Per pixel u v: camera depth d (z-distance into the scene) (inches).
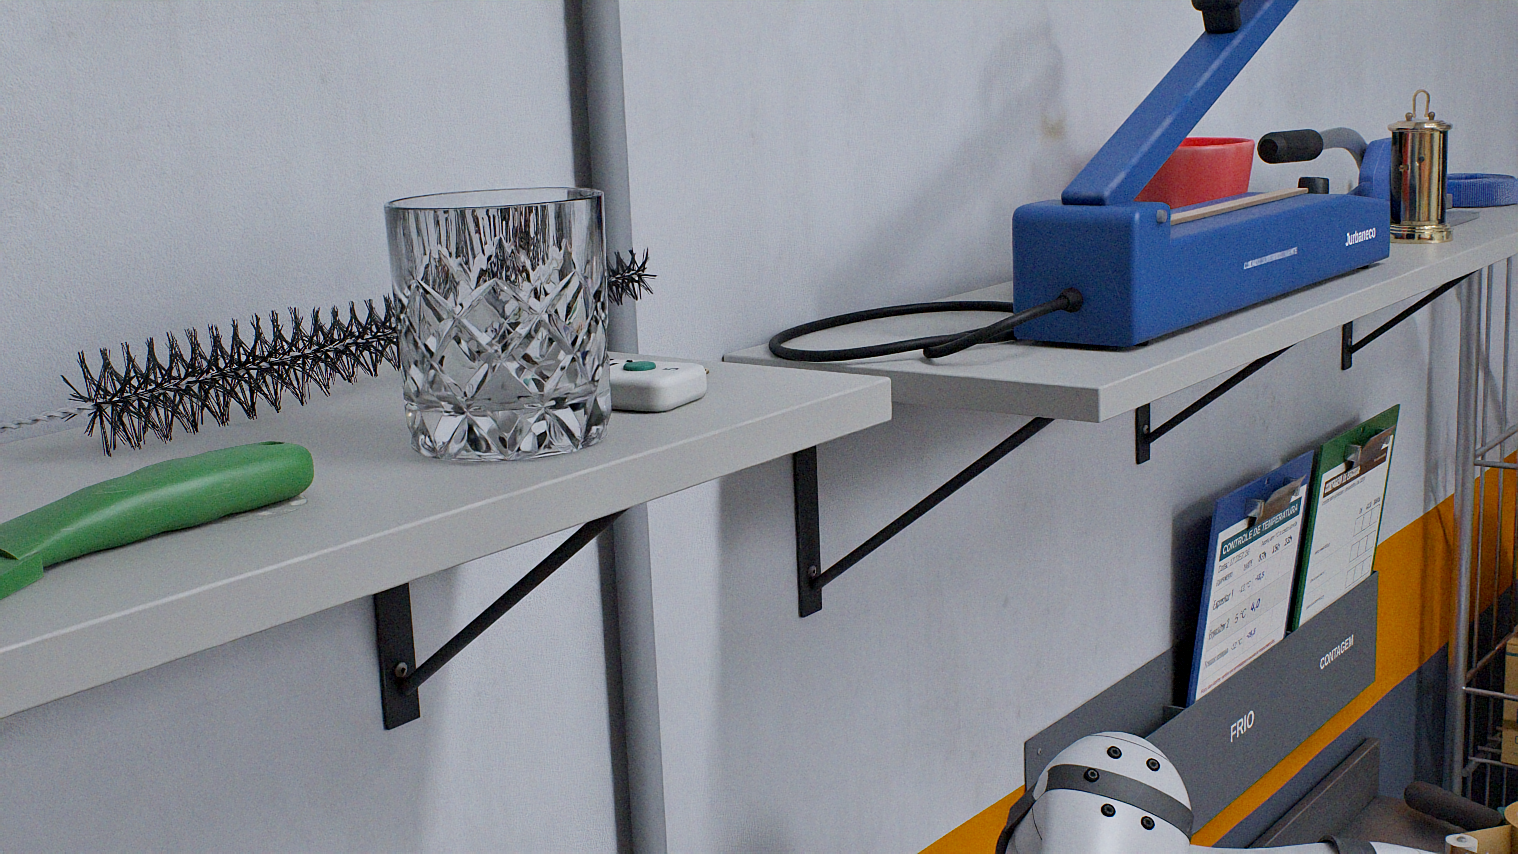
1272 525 70.35
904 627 53.26
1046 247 43.85
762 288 46.48
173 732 33.69
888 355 44.18
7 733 31.01
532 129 39.57
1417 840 81.51
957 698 56.02
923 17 51.14
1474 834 77.33
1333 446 74.17
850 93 48.72
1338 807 82.22
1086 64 58.82
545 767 41.74
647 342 43.19
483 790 40.23
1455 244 60.39
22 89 30.16
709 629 46.05
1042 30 56.41
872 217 50.06
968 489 55.39
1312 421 77.27
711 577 45.92
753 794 48.16
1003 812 59.00
